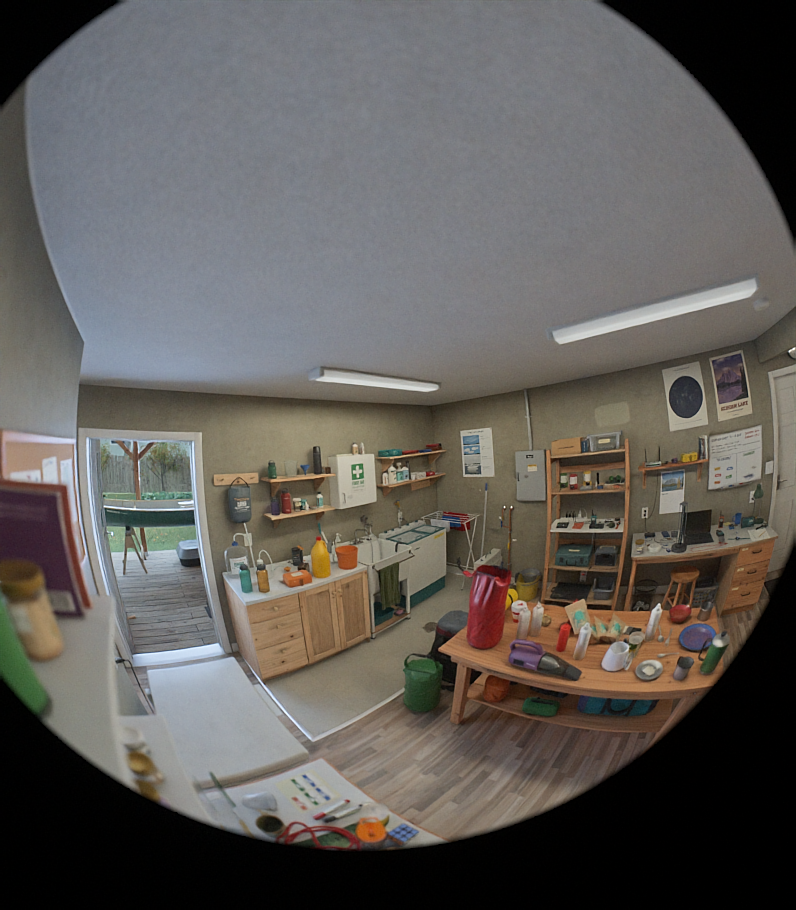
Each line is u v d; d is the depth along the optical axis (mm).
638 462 2076
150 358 1334
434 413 4185
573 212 486
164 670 793
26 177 186
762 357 898
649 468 1846
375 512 3278
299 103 286
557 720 671
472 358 1770
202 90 225
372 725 1127
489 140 348
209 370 1681
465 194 489
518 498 3023
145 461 9956
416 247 681
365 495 3020
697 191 257
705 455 1396
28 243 293
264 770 375
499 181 442
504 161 389
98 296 676
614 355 1753
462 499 3703
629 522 2038
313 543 2717
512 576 2971
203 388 2186
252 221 541
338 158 404
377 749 895
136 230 474
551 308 1021
